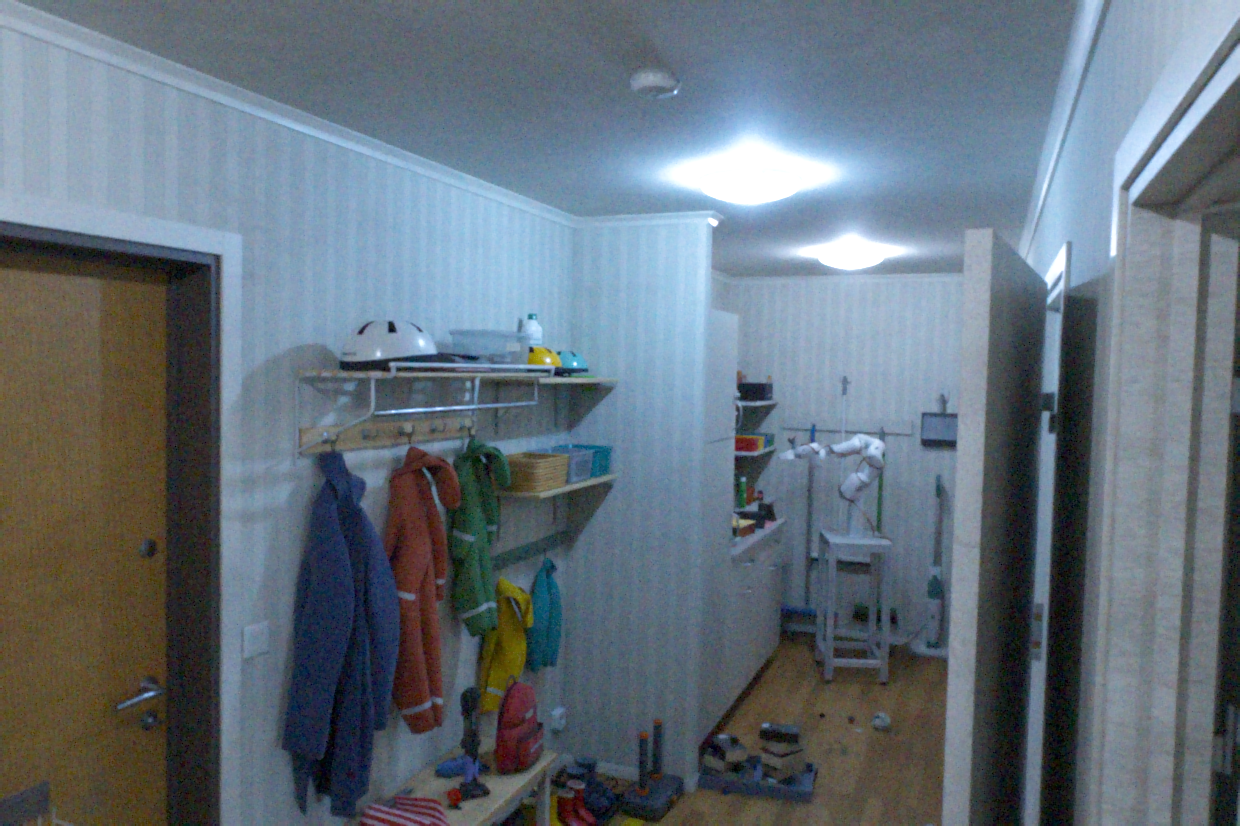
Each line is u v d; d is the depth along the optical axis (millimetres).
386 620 2539
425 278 2933
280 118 2295
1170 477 1129
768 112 2246
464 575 3069
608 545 3934
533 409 3665
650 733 3888
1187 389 1119
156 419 2160
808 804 3737
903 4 1571
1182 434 1123
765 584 5167
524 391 3330
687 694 3816
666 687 3852
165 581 2202
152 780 2188
